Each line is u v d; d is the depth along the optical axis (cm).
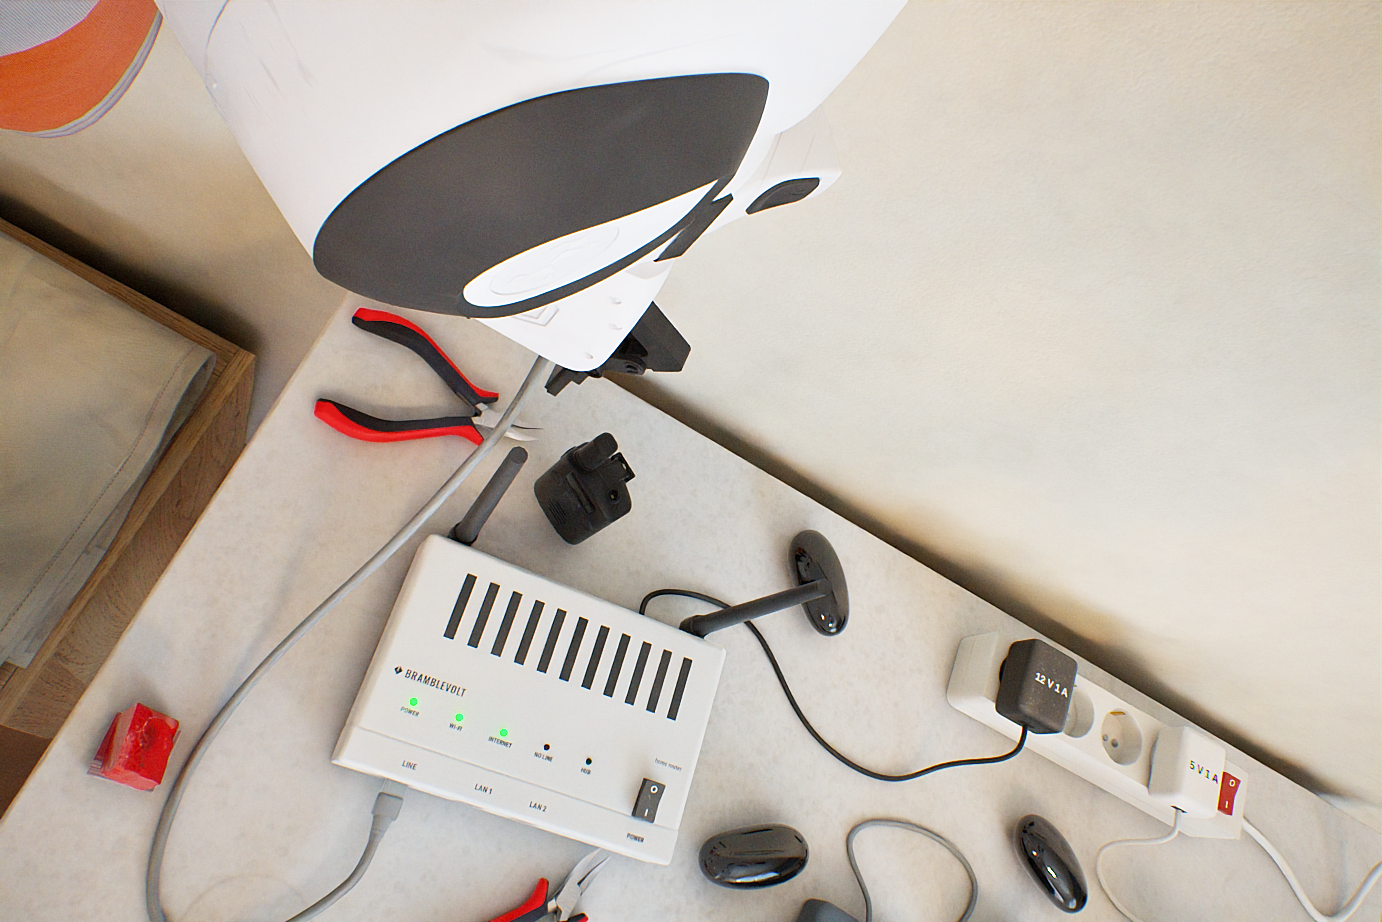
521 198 21.2
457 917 58.1
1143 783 76.1
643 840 59.8
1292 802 87.9
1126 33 38.8
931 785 73.3
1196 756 74.7
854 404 67.5
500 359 68.0
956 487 71.9
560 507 63.4
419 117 20.0
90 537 80.2
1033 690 70.1
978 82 43.0
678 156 23.2
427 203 20.8
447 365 65.1
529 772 58.1
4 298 78.4
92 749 52.9
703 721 63.3
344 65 20.0
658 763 61.4
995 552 78.1
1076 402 58.9
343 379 63.3
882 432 69.2
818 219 53.6
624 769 60.4
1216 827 78.1
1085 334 53.8
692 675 63.8
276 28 20.2
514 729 58.4
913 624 76.3
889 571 76.6
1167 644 80.9
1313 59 37.1
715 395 73.0
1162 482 62.6
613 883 62.2
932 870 71.6
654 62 22.0
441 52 19.8
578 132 21.1
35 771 51.7
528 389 50.8
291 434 61.2
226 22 20.8
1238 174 42.2
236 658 56.8
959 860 72.7
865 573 75.7
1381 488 55.8
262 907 54.2
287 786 56.2
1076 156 44.4
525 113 20.3
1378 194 40.7
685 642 64.1
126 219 82.8
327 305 83.1
